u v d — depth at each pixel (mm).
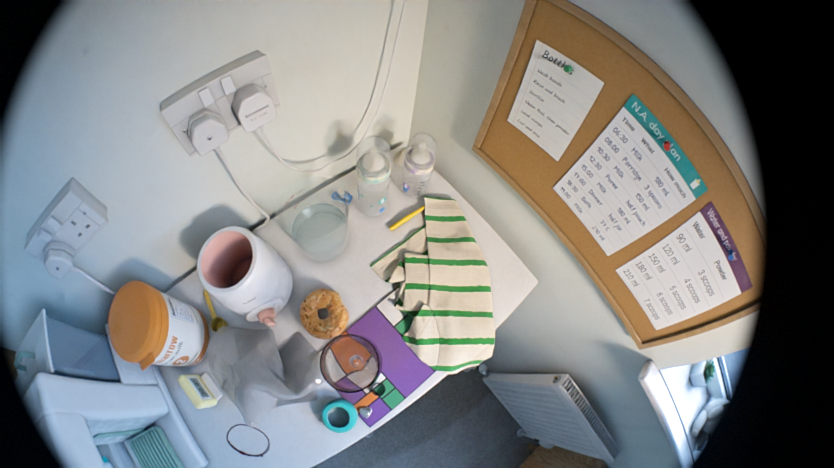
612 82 199
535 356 687
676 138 156
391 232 536
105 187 246
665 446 242
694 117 120
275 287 399
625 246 289
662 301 246
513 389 770
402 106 559
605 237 319
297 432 367
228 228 373
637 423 346
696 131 126
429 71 471
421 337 427
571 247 390
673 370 267
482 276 479
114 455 251
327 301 449
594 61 203
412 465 954
